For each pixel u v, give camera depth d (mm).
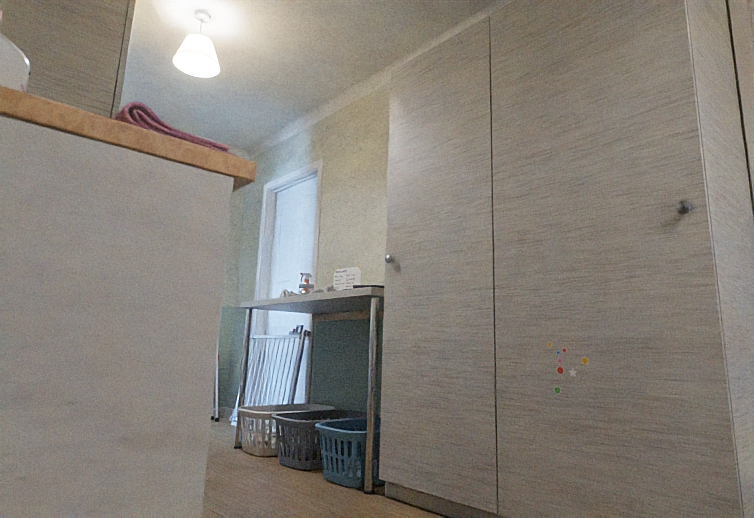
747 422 1329
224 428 3761
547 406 1593
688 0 1511
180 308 603
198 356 610
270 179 4443
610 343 1480
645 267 1442
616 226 1524
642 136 1511
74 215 540
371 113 3482
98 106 1375
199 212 636
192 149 637
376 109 3447
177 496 572
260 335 4026
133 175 587
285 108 3946
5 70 597
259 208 4509
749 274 1567
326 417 2970
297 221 4137
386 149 3294
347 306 2885
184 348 600
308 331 3545
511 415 1682
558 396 1571
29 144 521
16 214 505
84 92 1356
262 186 4536
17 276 499
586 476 1468
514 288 1755
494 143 1927
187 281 613
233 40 3096
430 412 1944
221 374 4380
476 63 2066
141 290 576
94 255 548
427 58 2299
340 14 2831
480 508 1712
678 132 1436
